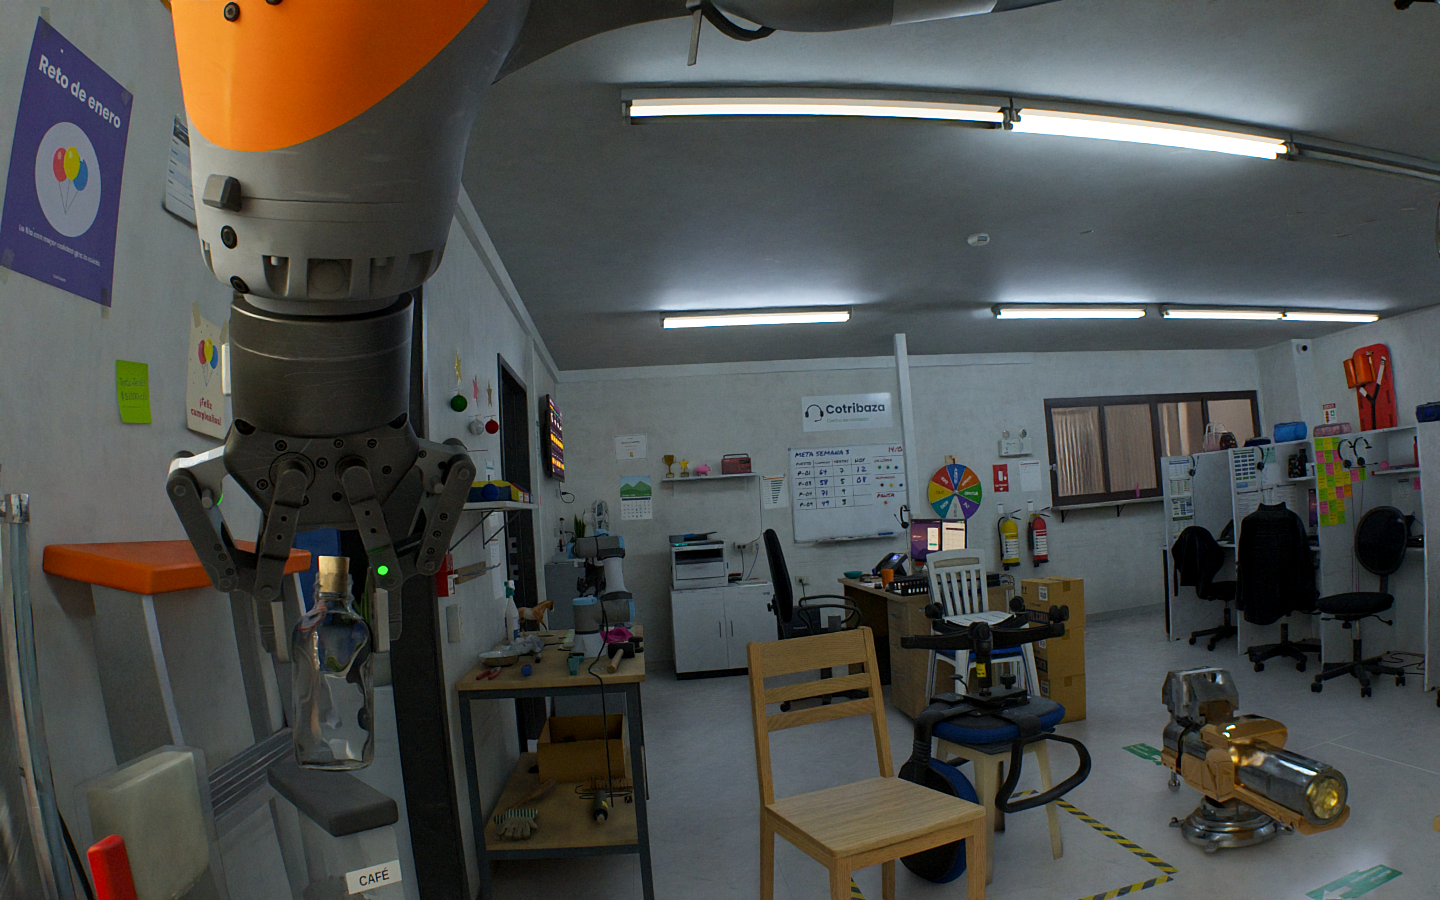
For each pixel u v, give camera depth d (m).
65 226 0.722
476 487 2.727
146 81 0.864
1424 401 5.687
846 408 7.153
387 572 0.354
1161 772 3.155
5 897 0.295
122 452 0.846
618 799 2.891
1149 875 2.256
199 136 0.235
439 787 2.266
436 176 0.272
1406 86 2.093
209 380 1.083
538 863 2.855
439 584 2.395
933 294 5.057
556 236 3.584
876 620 5.987
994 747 2.469
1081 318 5.934
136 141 0.857
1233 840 2.254
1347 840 2.114
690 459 6.987
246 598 1.053
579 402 6.935
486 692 2.491
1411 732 2.866
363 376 0.292
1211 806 2.409
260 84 0.219
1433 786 2.283
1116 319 6.006
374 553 0.347
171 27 0.909
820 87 2.376
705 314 5.157
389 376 0.304
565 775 3.101
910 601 4.544
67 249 0.728
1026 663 4.020
